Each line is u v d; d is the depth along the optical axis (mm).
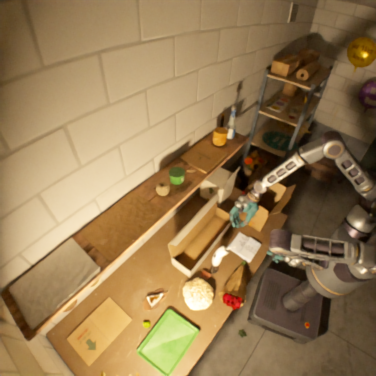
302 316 1764
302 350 1774
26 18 459
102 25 634
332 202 3103
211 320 1244
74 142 778
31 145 649
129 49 762
